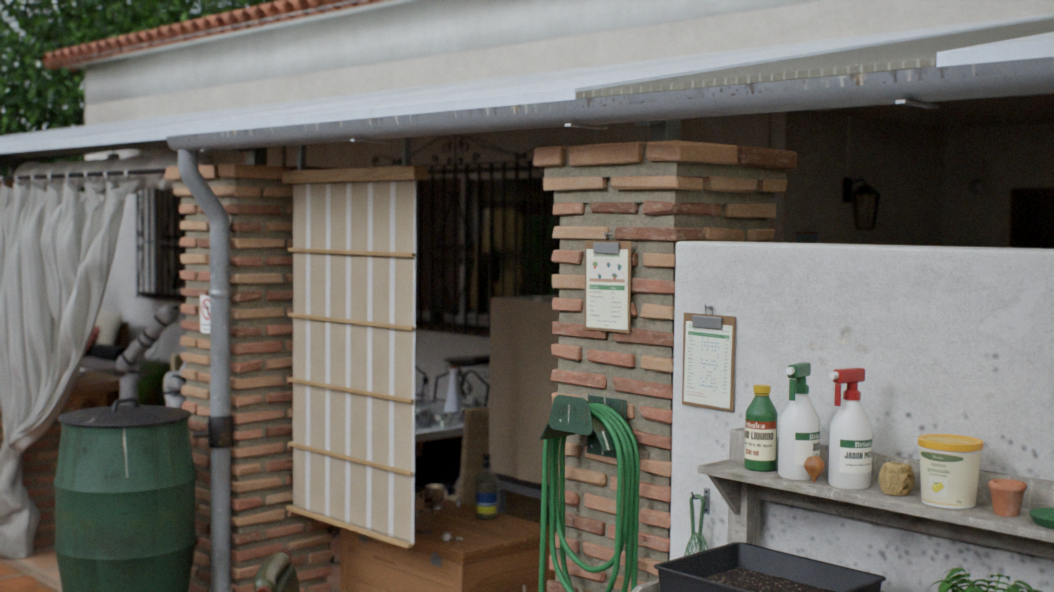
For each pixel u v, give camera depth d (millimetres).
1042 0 5700
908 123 7647
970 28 4611
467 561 4466
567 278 3373
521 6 8219
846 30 6448
